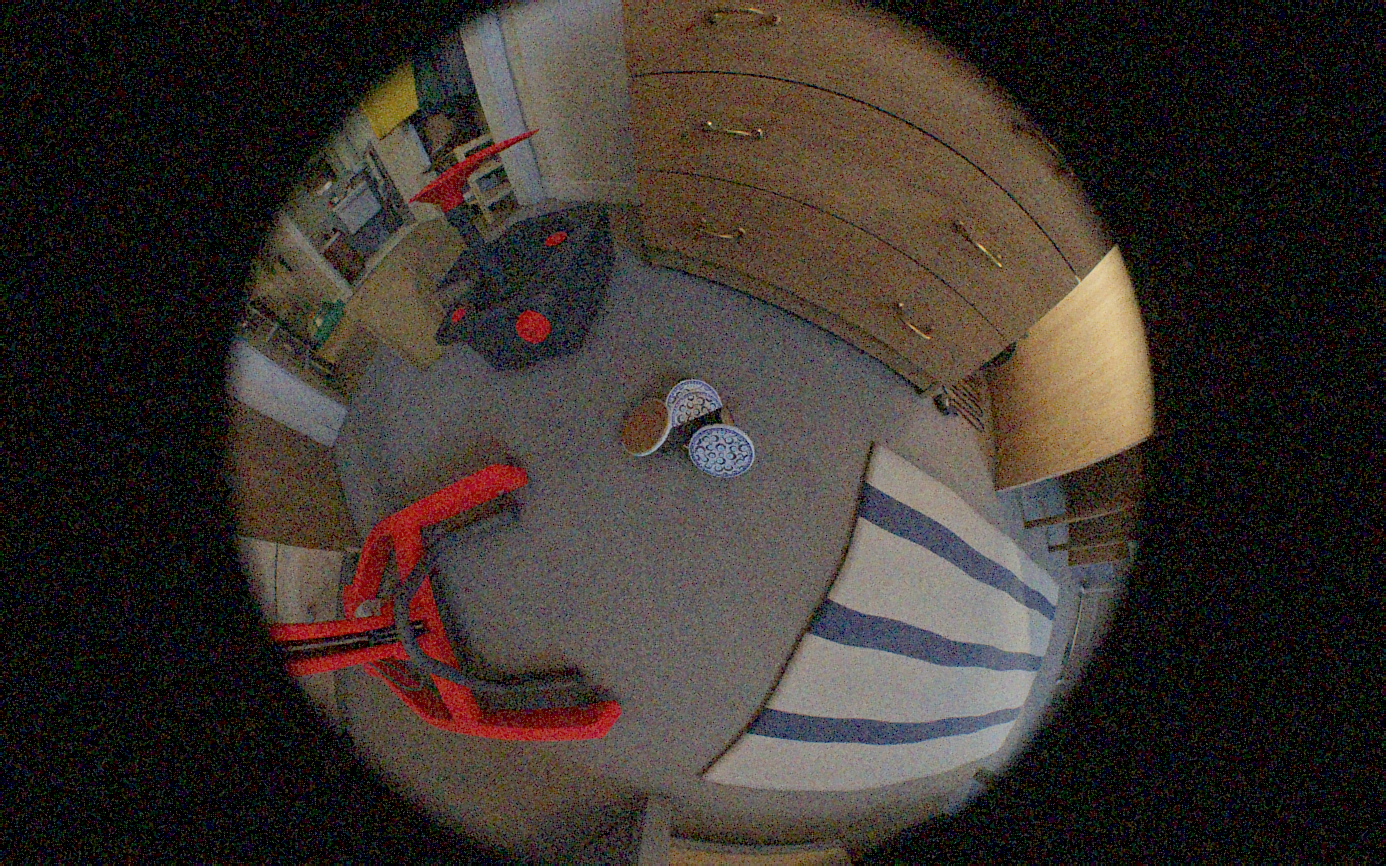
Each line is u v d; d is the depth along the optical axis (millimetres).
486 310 334
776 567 367
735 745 239
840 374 493
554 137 517
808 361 501
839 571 358
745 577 363
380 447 417
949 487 405
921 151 118
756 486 413
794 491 410
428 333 443
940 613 304
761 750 231
